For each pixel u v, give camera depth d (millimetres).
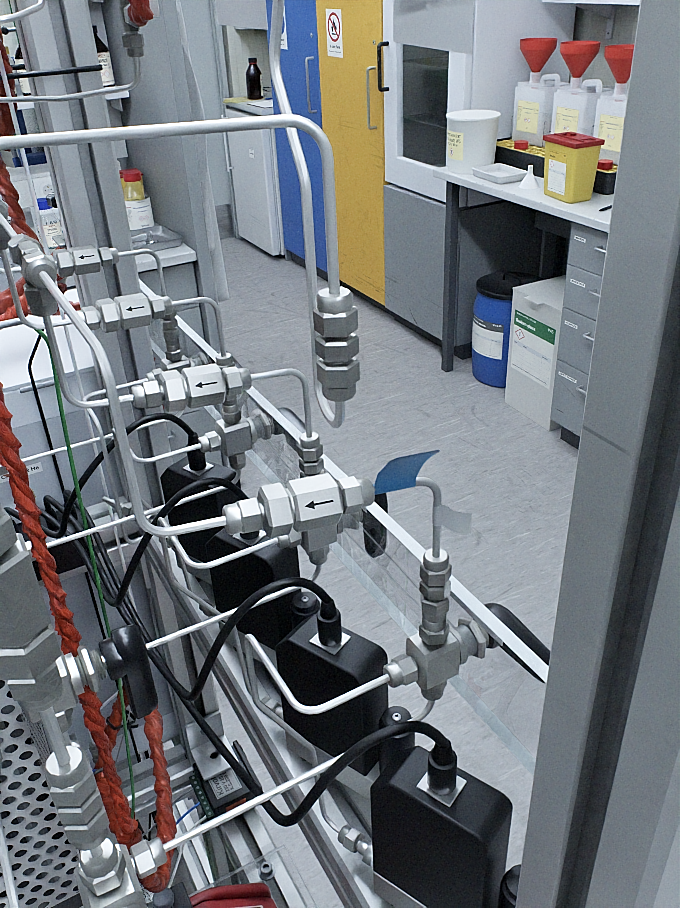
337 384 232
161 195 2517
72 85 580
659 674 167
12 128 600
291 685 474
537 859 241
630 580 175
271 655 565
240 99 4914
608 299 149
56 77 561
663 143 129
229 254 5208
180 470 608
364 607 2339
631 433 154
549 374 3046
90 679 306
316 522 275
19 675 177
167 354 581
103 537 752
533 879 247
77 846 216
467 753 1900
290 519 268
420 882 397
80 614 864
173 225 2499
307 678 459
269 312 4324
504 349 3362
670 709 168
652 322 141
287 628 552
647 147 131
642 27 126
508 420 3234
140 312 435
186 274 2416
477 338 3429
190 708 512
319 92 4045
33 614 172
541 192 2777
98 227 634
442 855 372
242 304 4441
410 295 3851
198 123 198
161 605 824
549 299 2977
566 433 3056
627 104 132
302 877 1659
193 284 2442
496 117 2955
